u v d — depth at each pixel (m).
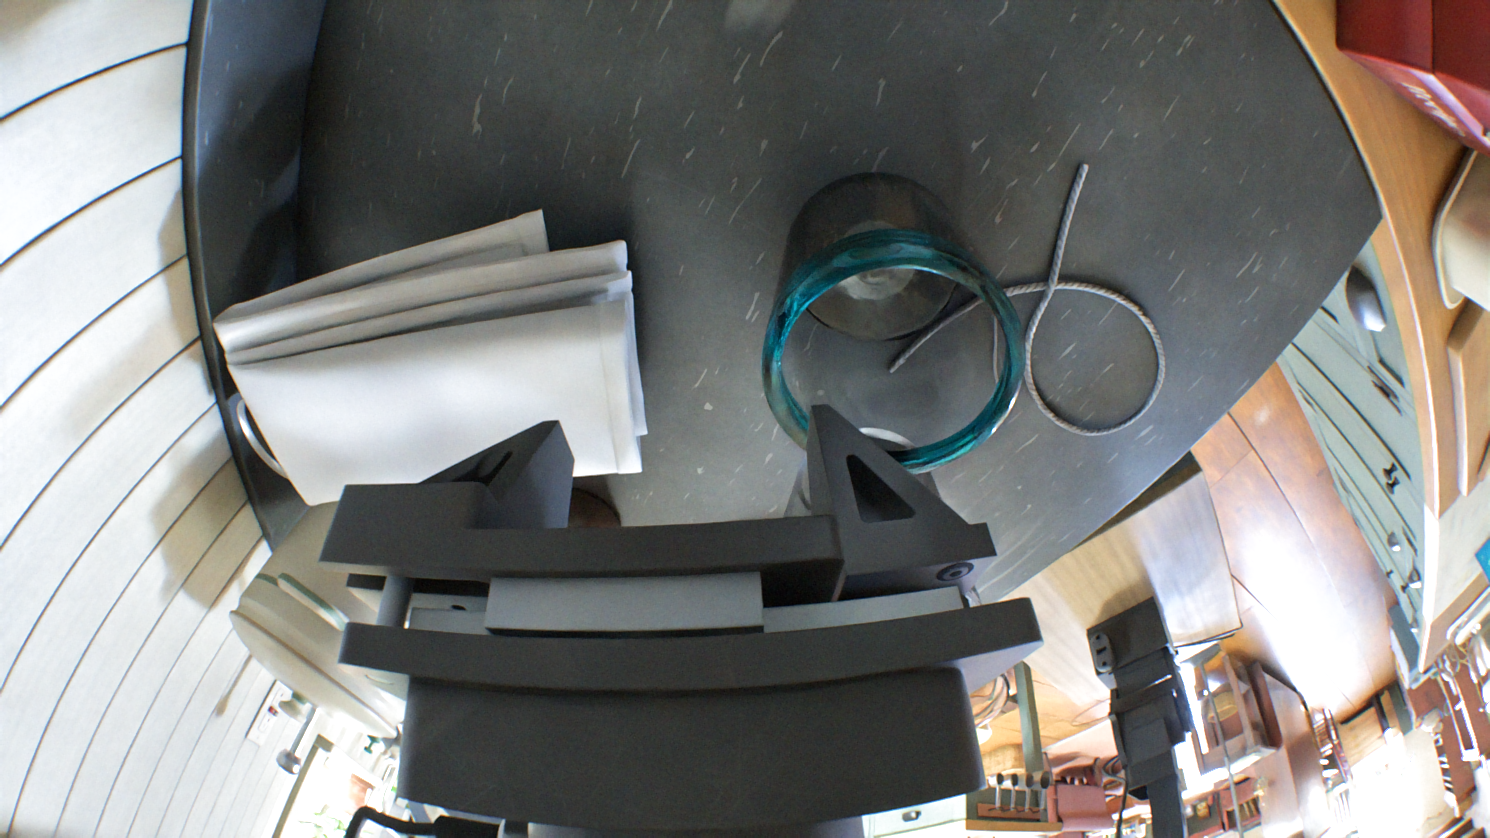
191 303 0.204
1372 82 0.096
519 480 0.096
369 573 0.071
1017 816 1.398
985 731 1.849
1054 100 0.179
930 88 0.190
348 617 0.299
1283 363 0.878
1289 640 1.890
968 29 0.169
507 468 0.099
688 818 0.052
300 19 0.164
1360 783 2.335
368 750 0.804
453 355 0.215
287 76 0.183
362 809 0.069
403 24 0.187
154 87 0.102
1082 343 0.248
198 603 0.281
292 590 0.263
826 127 0.209
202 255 0.189
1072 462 0.296
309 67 0.196
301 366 0.200
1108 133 0.181
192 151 0.146
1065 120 0.183
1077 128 0.184
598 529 0.075
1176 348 0.235
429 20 0.187
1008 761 2.696
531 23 0.190
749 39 0.189
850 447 0.117
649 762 0.057
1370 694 2.676
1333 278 0.176
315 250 0.280
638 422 0.274
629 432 0.260
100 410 0.144
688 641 0.064
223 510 0.304
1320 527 1.351
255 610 0.260
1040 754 1.657
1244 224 0.182
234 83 0.148
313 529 0.327
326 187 0.250
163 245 0.161
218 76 0.134
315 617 0.279
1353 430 0.591
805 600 0.083
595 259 0.233
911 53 0.182
